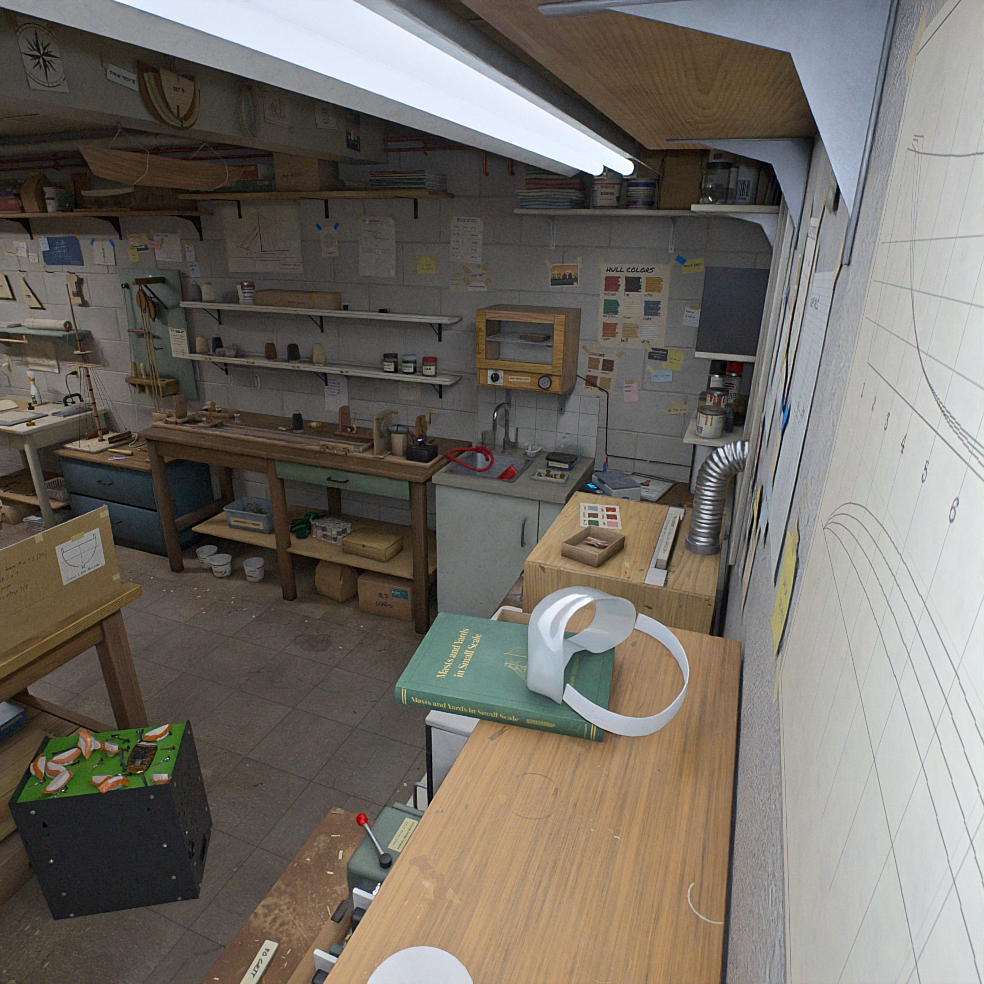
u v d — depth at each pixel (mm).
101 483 3844
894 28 368
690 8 405
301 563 3912
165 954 1768
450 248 3056
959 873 123
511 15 452
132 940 1801
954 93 217
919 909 138
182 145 3385
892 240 287
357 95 907
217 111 2042
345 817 1178
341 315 3211
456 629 762
